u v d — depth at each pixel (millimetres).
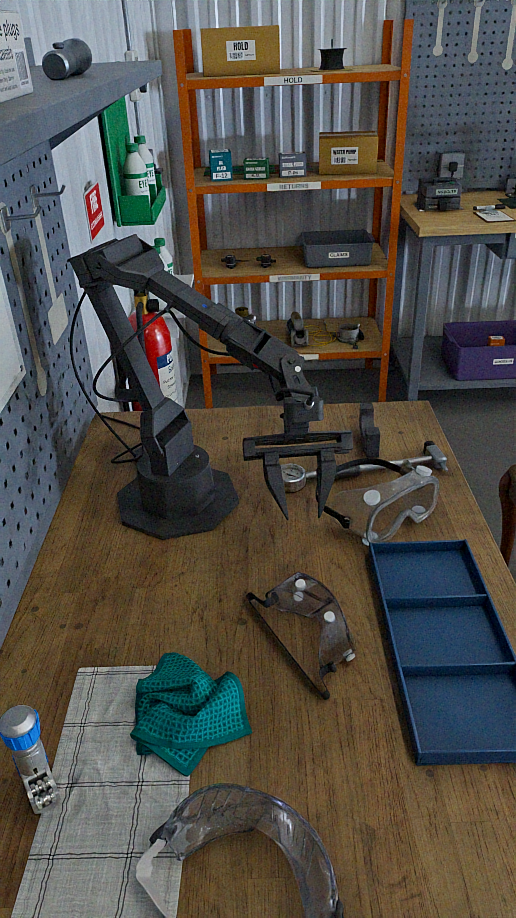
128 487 1220
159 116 2861
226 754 776
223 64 2613
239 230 3320
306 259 3003
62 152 1454
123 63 1061
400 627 922
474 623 923
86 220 1557
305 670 872
